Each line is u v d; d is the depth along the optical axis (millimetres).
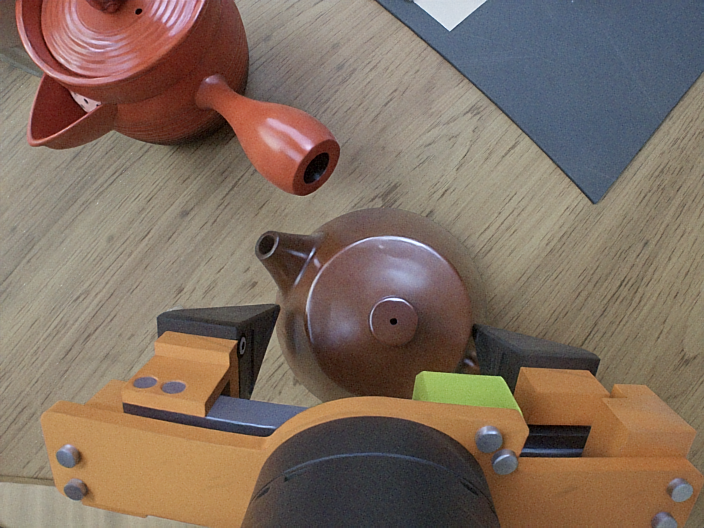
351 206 223
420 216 200
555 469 86
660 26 235
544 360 118
